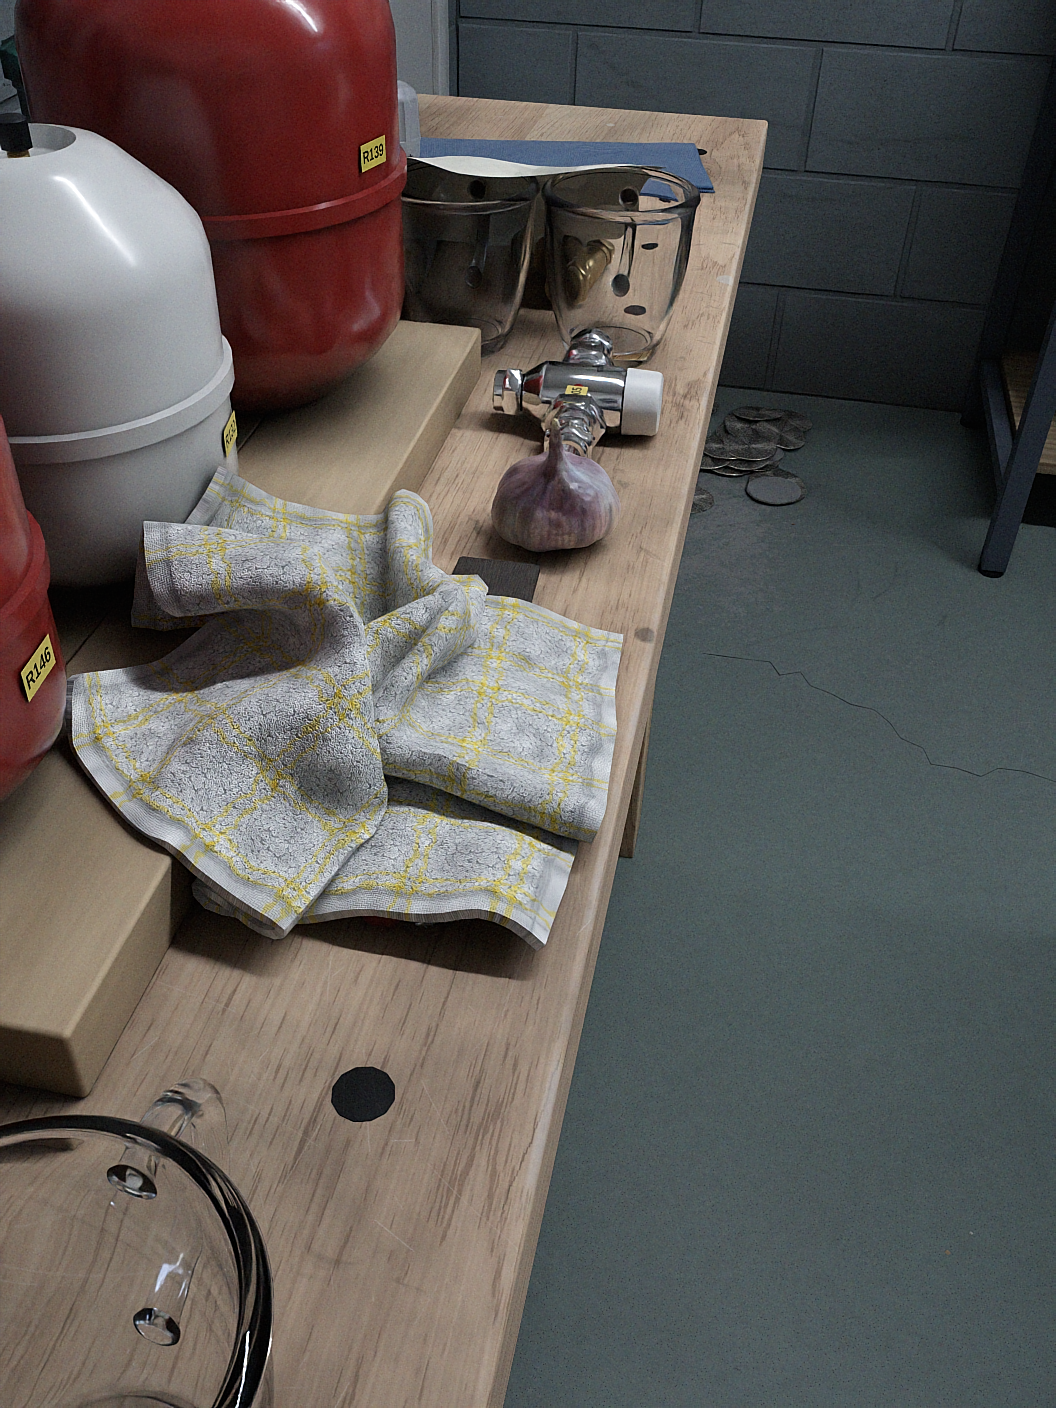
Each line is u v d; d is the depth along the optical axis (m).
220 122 0.516
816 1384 1.166
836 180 2.461
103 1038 0.377
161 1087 0.376
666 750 1.840
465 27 2.427
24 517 0.379
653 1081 1.411
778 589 2.166
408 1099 0.375
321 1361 0.317
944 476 2.480
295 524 0.543
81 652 0.489
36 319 0.419
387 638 0.465
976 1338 1.200
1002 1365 1.182
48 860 0.405
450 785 0.441
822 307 2.613
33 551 0.387
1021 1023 1.481
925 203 2.450
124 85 0.508
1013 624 2.100
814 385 2.718
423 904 0.412
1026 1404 1.156
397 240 0.610
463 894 0.410
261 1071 0.381
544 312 0.828
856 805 1.759
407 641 0.469
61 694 0.408
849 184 2.457
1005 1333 1.205
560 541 0.585
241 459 0.608
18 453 0.443
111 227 0.427
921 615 2.115
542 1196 0.383
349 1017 0.397
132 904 0.391
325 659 0.437
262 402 0.614
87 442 0.446
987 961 1.551
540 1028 0.395
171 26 0.498
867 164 2.429
